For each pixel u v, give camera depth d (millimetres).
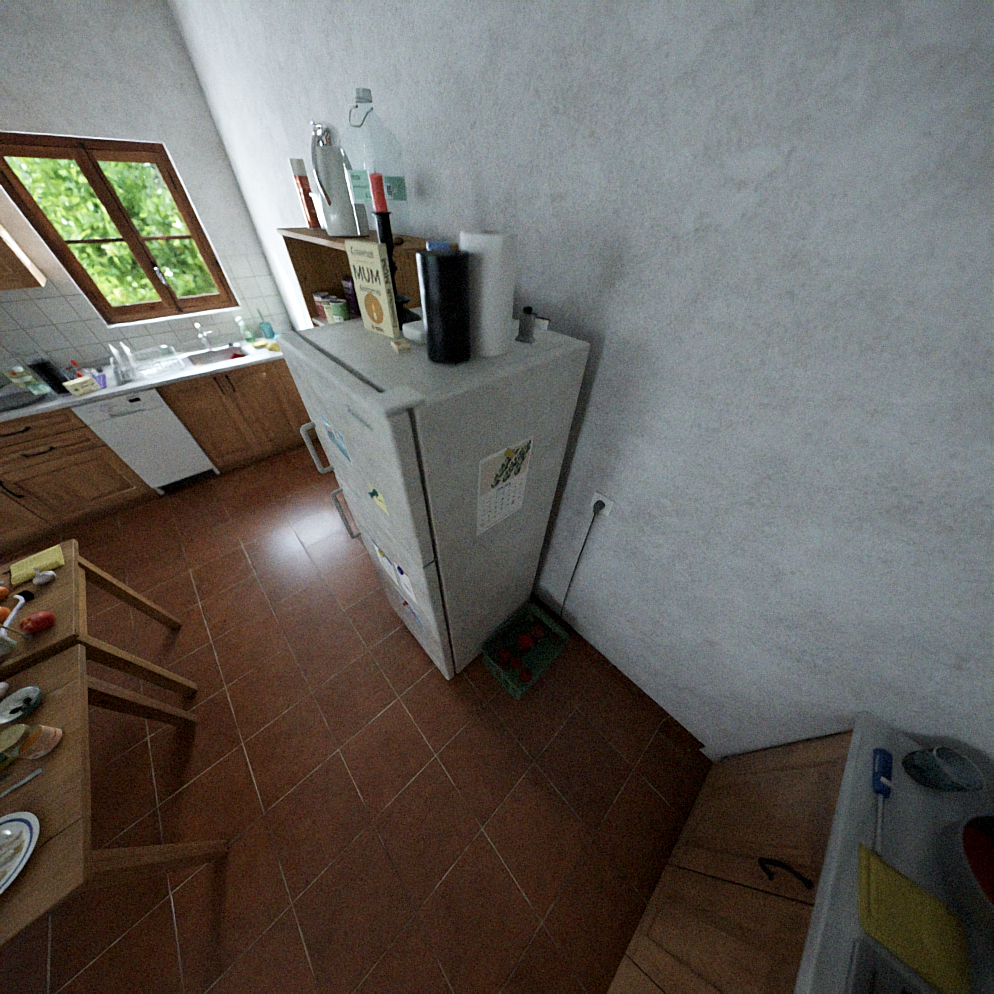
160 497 2690
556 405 892
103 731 1537
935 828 708
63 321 2205
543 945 1120
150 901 1175
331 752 1493
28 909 708
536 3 680
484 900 1188
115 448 2295
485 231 654
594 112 695
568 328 982
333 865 1244
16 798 835
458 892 1201
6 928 689
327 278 1635
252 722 1572
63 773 871
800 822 834
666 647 1348
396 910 1169
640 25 589
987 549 583
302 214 1881
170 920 1145
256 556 2277
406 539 849
